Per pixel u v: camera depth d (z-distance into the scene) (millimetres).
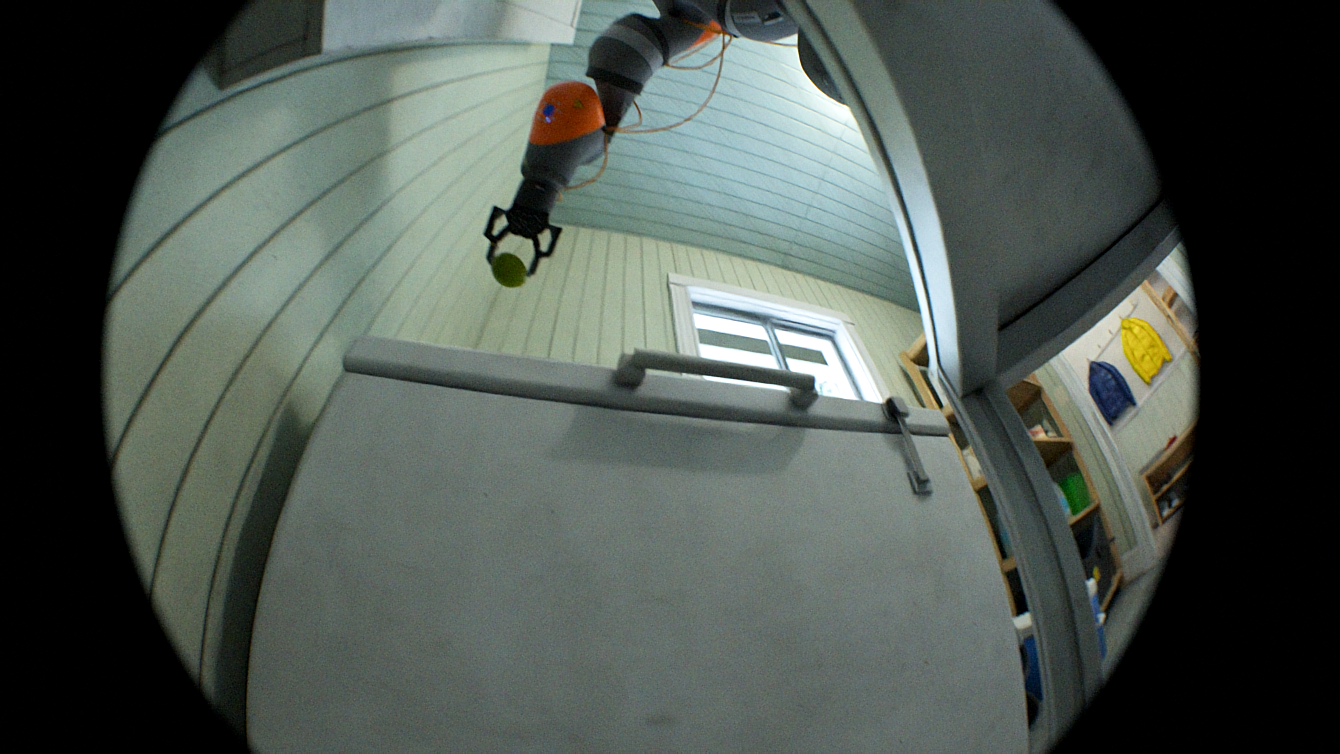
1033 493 156
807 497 382
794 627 280
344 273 427
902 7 62
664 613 273
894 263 2142
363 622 196
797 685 240
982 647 263
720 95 1446
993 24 68
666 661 245
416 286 706
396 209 541
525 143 1376
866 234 1995
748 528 344
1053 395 1343
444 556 259
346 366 352
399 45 342
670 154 1679
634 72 530
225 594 163
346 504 255
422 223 666
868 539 358
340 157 334
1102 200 115
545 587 267
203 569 141
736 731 207
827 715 219
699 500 354
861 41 81
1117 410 1354
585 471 348
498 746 167
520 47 882
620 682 226
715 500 358
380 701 158
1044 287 186
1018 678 220
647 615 270
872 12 66
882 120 114
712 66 1336
